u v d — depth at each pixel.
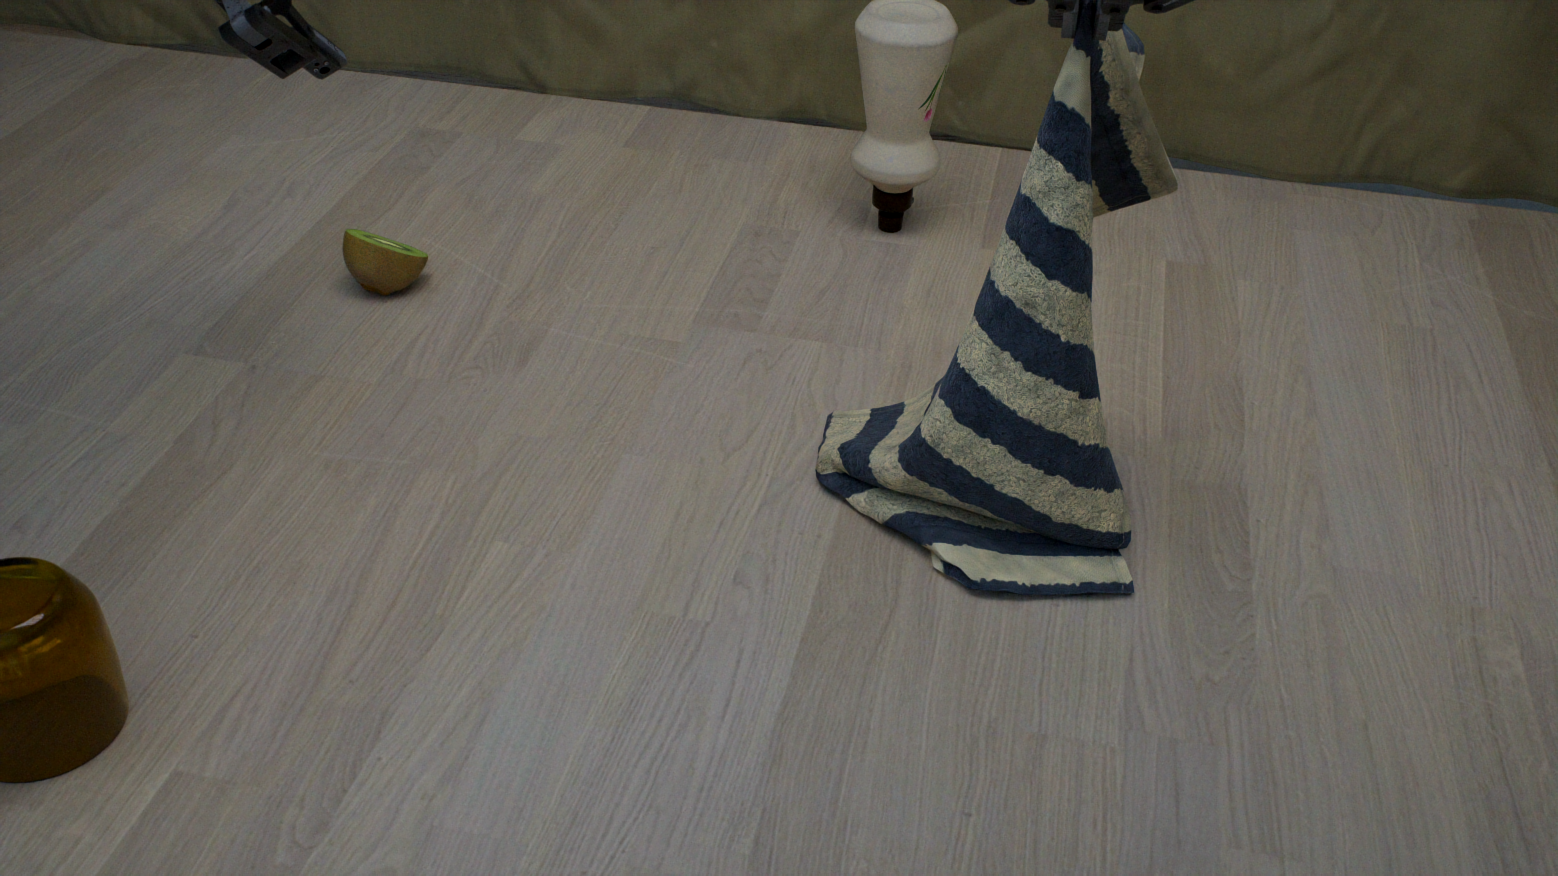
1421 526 0.882
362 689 0.753
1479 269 1.137
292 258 1.104
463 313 1.047
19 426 0.926
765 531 0.863
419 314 1.045
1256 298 1.093
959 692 0.762
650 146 1.275
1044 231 0.748
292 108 1.318
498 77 1.370
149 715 0.735
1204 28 1.213
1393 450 0.944
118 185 1.191
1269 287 1.107
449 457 0.912
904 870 0.672
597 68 1.338
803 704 0.753
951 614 0.810
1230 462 0.929
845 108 1.308
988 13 1.234
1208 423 0.962
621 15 1.310
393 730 0.732
